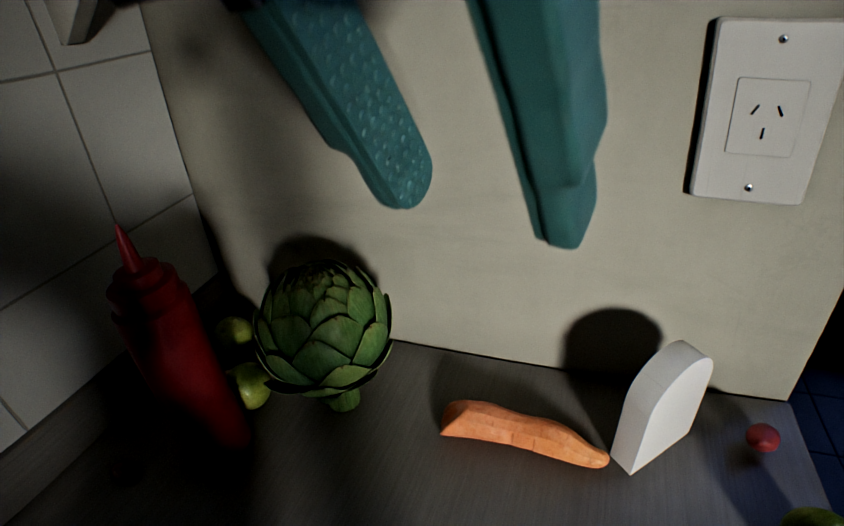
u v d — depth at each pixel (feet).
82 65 1.071
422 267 1.338
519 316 1.307
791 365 1.079
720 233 0.986
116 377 1.245
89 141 1.122
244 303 1.738
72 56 1.042
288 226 1.442
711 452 1.031
